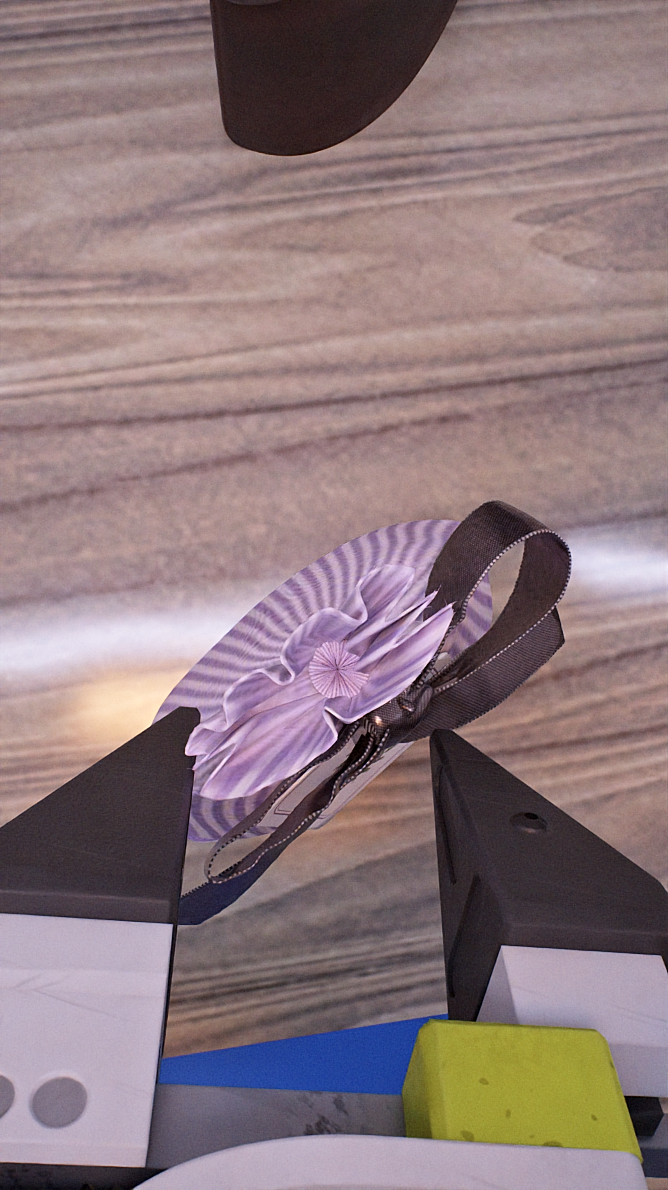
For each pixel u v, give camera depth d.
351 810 0.268
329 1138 0.104
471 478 0.277
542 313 0.282
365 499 0.275
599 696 0.274
